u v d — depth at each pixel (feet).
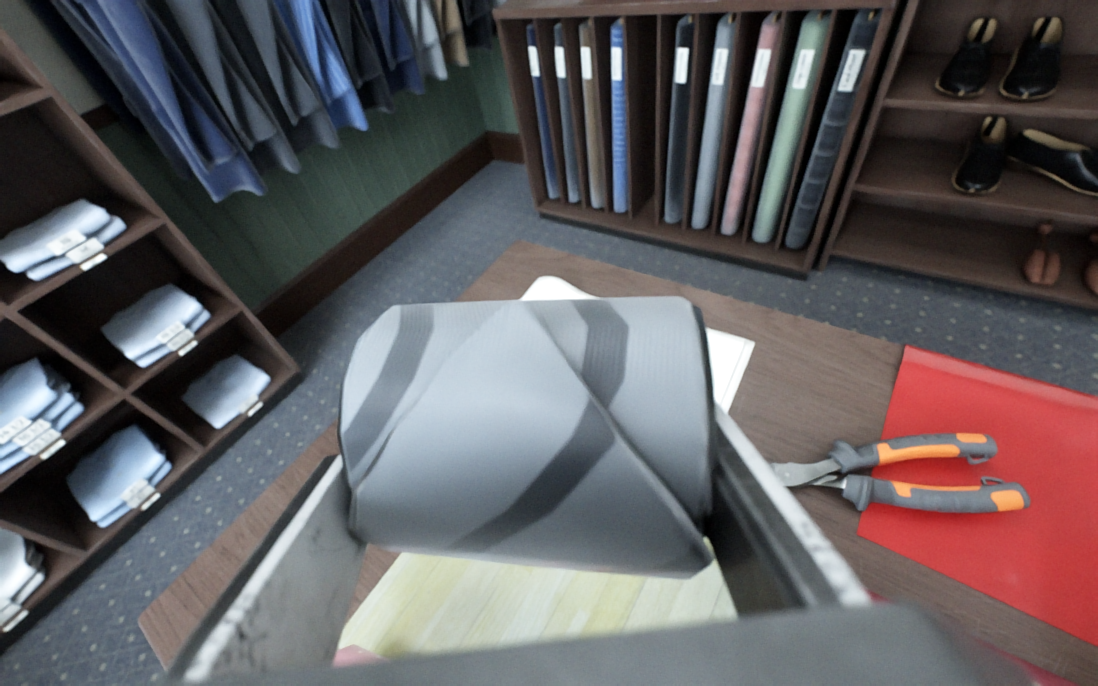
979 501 1.194
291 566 0.281
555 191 7.233
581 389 0.284
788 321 1.797
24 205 4.359
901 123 5.118
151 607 1.509
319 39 4.280
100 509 4.626
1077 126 4.370
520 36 5.848
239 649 0.232
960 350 4.608
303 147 4.838
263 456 5.363
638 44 5.236
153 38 3.212
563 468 0.280
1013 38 4.229
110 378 4.338
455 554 0.349
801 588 0.197
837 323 5.100
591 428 0.275
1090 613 1.072
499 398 0.292
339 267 7.250
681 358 0.295
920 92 4.153
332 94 4.647
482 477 0.292
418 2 4.977
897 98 4.158
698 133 5.482
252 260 6.197
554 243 7.055
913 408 1.472
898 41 3.863
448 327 0.347
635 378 0.292
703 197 5.795
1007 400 1.411
